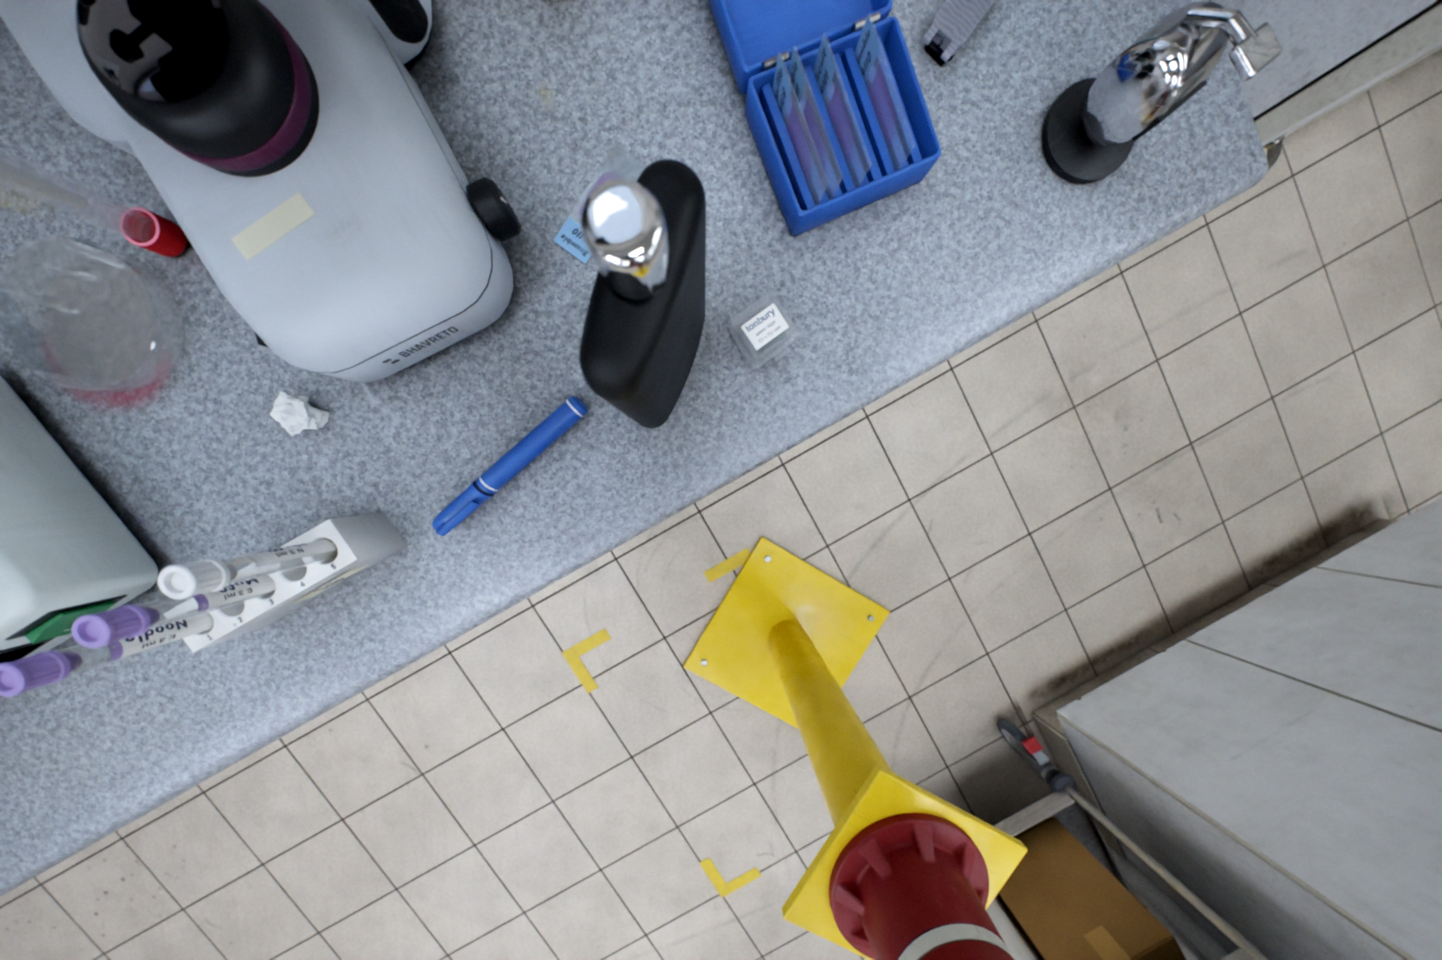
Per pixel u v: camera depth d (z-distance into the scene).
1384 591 0.874
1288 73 0.238
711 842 1.125
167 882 1.059
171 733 0.240
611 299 0.120
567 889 1.119
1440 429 1.104
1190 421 1.066
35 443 0.206
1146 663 0.998
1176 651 0.987
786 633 0.980
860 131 0.210
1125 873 1.052
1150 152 0.233
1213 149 0.234
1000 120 0.227
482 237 0.186
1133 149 0.232
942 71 0.223
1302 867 0.603
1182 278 1.025
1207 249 1.021
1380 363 1.075
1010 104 0.226
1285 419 1.078
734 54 0.202
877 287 0.233
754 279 0.229
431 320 0.189
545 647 1.043
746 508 1.032
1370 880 0.563
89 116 0.177
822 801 1.128
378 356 0.194
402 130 0.168
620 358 0.123
